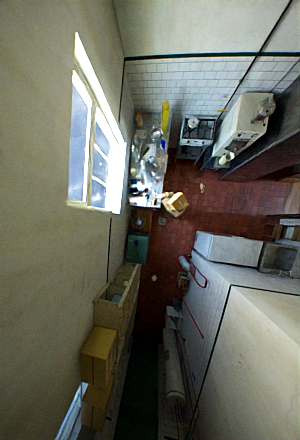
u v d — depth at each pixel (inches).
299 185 90.05
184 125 66.62
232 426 38.10
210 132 69.90
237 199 98.22
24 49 14.64
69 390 35.81
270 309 36.78
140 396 87.80
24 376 20.63
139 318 127.85
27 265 19.46
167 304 120.77
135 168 72.80
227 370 44.77
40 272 22.06
